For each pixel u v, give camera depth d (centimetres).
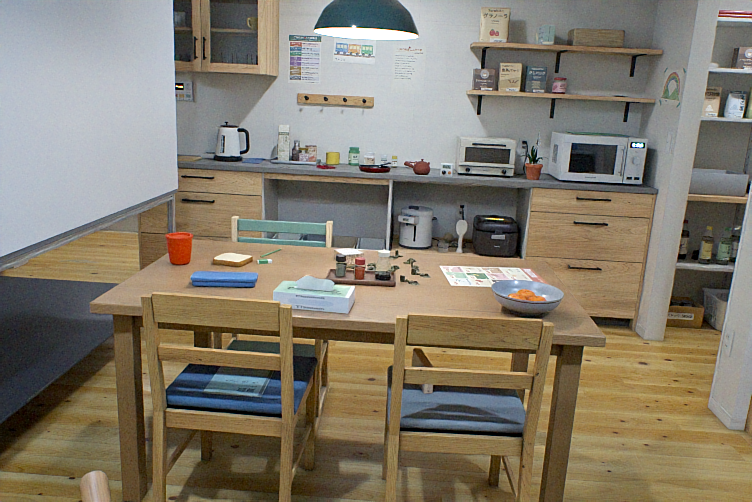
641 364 335.3
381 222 424.6
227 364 176.1
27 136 204.3
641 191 364.9
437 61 398.9
